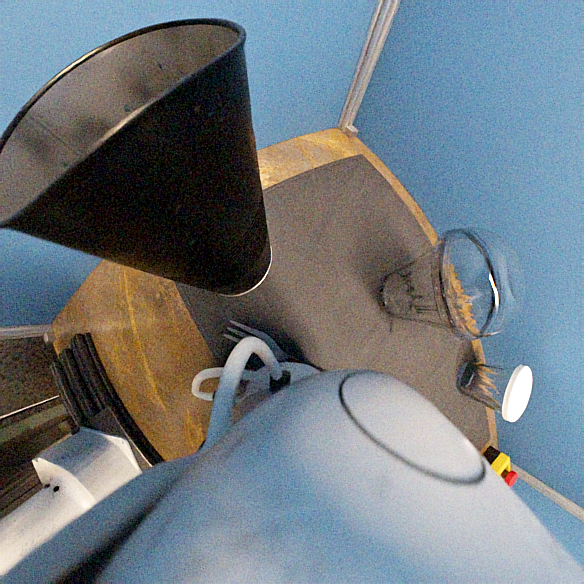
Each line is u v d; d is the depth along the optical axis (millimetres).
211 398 123
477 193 133
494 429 214
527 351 134
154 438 184
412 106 127
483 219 143
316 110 191
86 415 148
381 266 223
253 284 193
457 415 212
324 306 215
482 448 208
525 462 139
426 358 217
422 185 206
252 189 70
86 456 98
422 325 220
